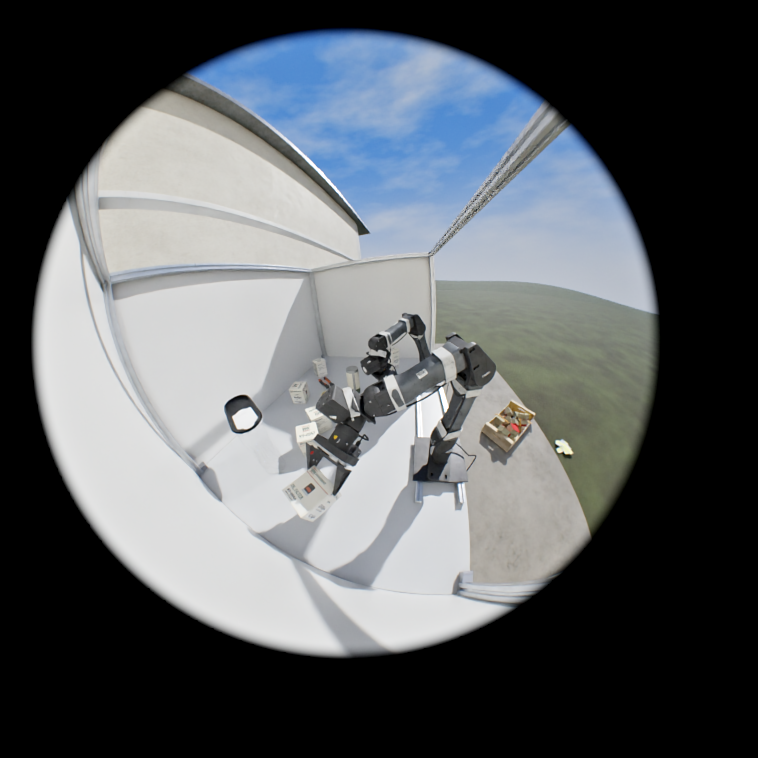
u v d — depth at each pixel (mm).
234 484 380
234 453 519
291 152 780
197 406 465
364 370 669
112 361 127
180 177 270
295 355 1127
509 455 754
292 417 759
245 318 724
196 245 470
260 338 824
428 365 295
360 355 1406
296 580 71
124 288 204
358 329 1328
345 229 2153
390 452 512
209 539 61
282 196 911
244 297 710
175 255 392
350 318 1318
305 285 1231
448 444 355
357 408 319
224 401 592
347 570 157
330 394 329
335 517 305
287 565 114
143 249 260
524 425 878
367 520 289
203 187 394
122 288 197
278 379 954
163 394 341
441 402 712
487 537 318
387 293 1147
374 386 348
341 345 1436
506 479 598
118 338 194
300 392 837
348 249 2279
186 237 415
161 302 340
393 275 1085
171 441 318
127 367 220
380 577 132
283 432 659
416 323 685
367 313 1254
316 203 1361
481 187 183
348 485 407
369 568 158
